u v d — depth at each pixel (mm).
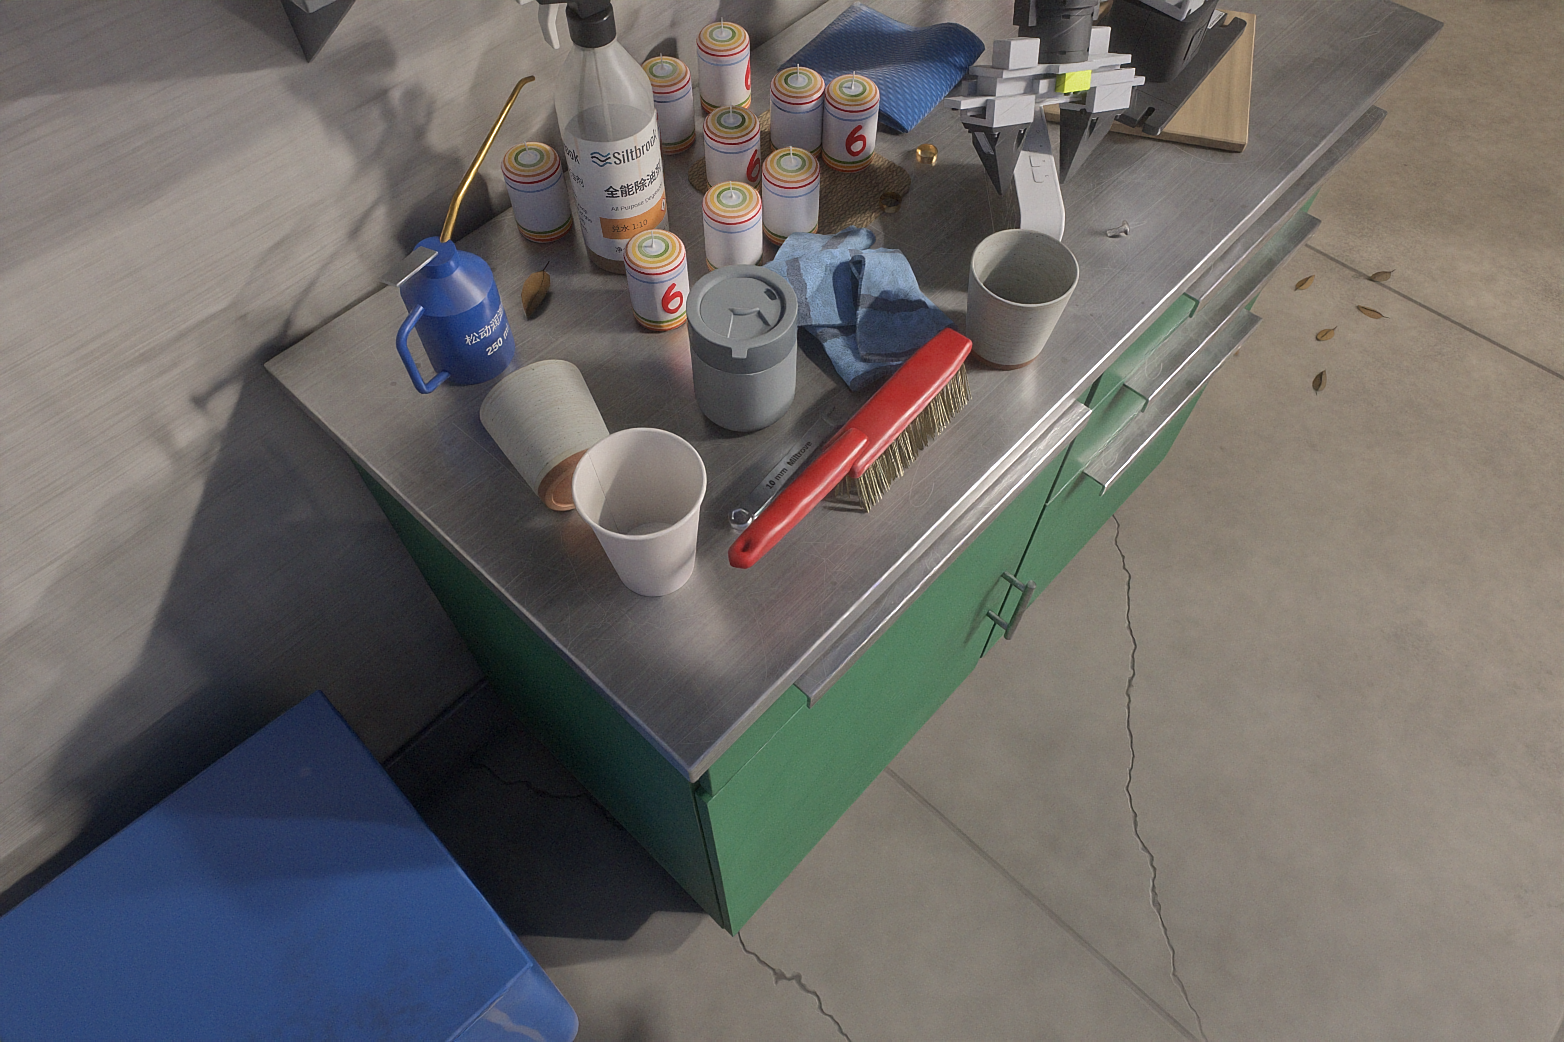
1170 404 1319
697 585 770
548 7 731
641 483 750
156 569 948
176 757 1125
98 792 1069
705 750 704
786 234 934
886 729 1332
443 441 837
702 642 746
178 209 762
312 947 937
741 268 785
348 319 905
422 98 857
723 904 1243
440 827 1567
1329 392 2014
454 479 818
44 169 682
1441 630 1751
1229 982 1464
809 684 774
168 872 971
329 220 860
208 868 973
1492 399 2007
